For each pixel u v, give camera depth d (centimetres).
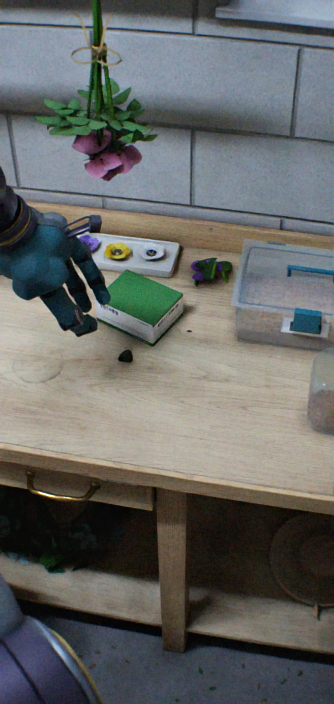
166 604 182.4
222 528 213.4
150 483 137.8
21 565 204.9
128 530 212.8
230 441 140.1
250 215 169.7
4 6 143.6
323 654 203.0
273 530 212.9
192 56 144.9
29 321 160.8
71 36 146.1
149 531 212.6
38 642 49.5
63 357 153.9
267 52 141.5
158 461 137.1
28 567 204.6
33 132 164.1
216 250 176.4
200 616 195.5
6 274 121.0
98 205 175.5
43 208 176.7
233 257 174.9
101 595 199.3
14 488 215.4
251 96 148.8
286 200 165.1
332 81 143.2
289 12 134.2
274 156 157.8
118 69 149.7
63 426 142.2
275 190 163.8
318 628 193.0
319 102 146.9
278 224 170.0
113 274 170.8
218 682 197.9
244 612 196.3
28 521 208.7
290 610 196.6
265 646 204.8
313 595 195.6
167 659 202.3
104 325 160.0
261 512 216.9
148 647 204.6
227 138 156.8
